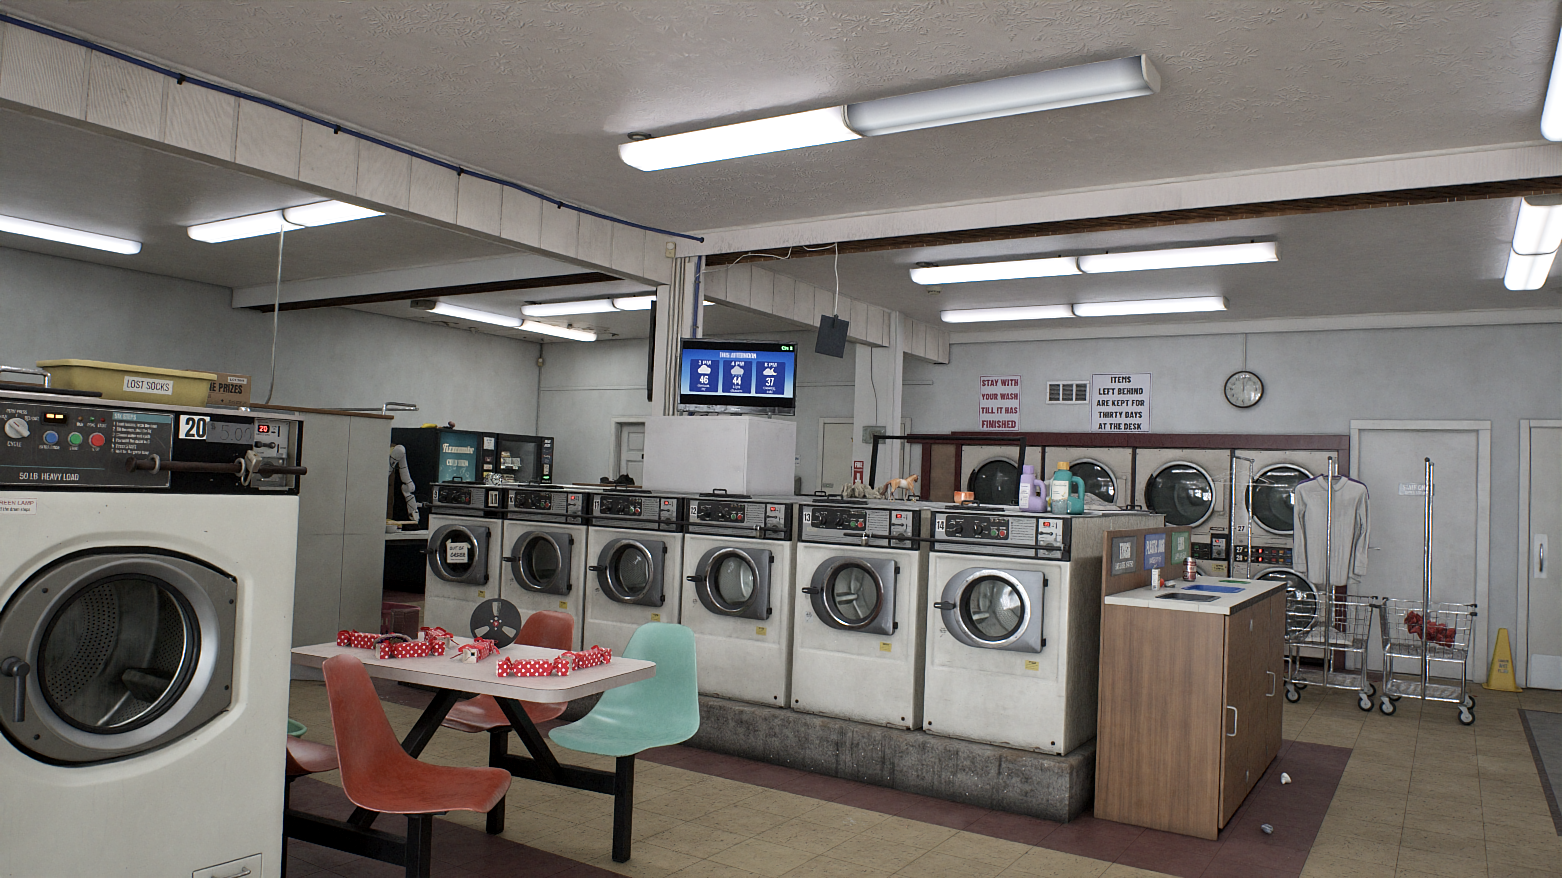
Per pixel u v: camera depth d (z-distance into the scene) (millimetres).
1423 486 8694
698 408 6615
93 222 7752
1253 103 4302
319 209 6921
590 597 6087
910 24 3718
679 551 5760
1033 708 4675
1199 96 4258
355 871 3577
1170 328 9771
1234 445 9396
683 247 7041
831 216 6425
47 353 9064
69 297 9208
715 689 5581
